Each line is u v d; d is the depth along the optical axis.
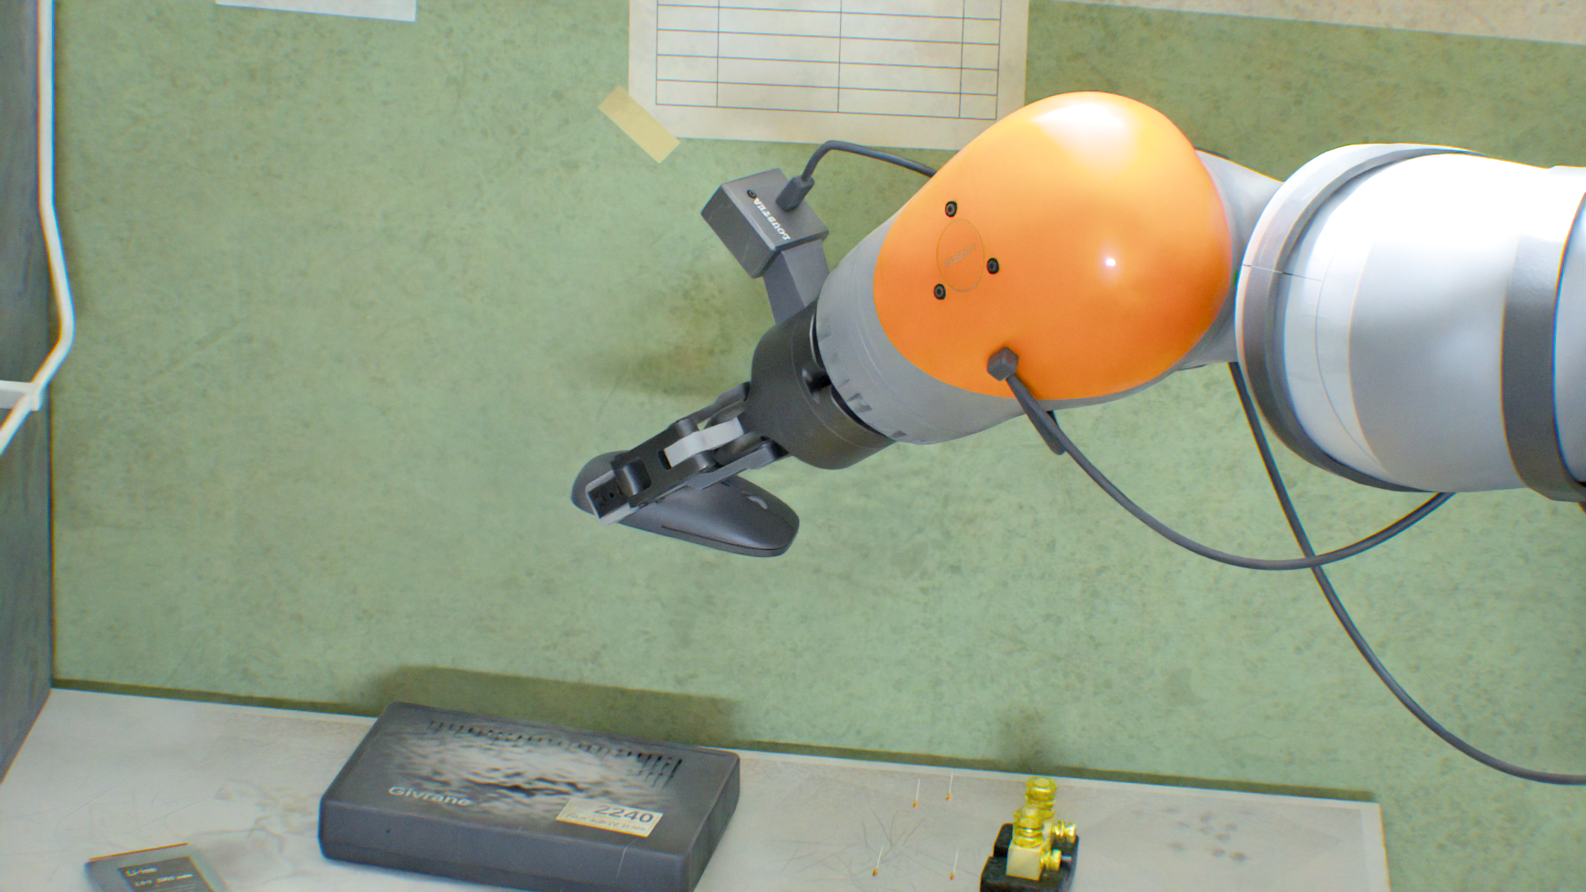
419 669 2.330
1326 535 2.260
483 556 2.301
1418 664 2.284
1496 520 2.249
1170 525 2.264
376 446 2.282
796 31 2.175
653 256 2.229
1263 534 2.262
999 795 2.276
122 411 2.285
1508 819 2.316
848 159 2.200
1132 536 2.268
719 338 2.243
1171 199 1.733
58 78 2.216
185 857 2.121
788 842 2.210
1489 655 2.279
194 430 2.286
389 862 2.145
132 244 2.248
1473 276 1.589
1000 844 2.179
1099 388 1.784
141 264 2.252
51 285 2.260
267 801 2.216
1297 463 2.246
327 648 2.330
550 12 2.182
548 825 2.130
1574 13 2.141
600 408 2.263
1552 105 2.161
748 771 2.285
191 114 2.218
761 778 2.278
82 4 2.199
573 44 2.188
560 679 2.326
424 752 2.199
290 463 2.289
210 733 2.288
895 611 2.295
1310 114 2.172
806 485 2.271
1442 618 2.273
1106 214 1.721
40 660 2.284
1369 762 2.309
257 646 2.332
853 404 1.856
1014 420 2.248
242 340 2.264
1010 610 2.290
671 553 2.292
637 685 2.324
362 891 2.130
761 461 1.927
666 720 2.331
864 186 2.205
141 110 2.219
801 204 1.921
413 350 2.259
